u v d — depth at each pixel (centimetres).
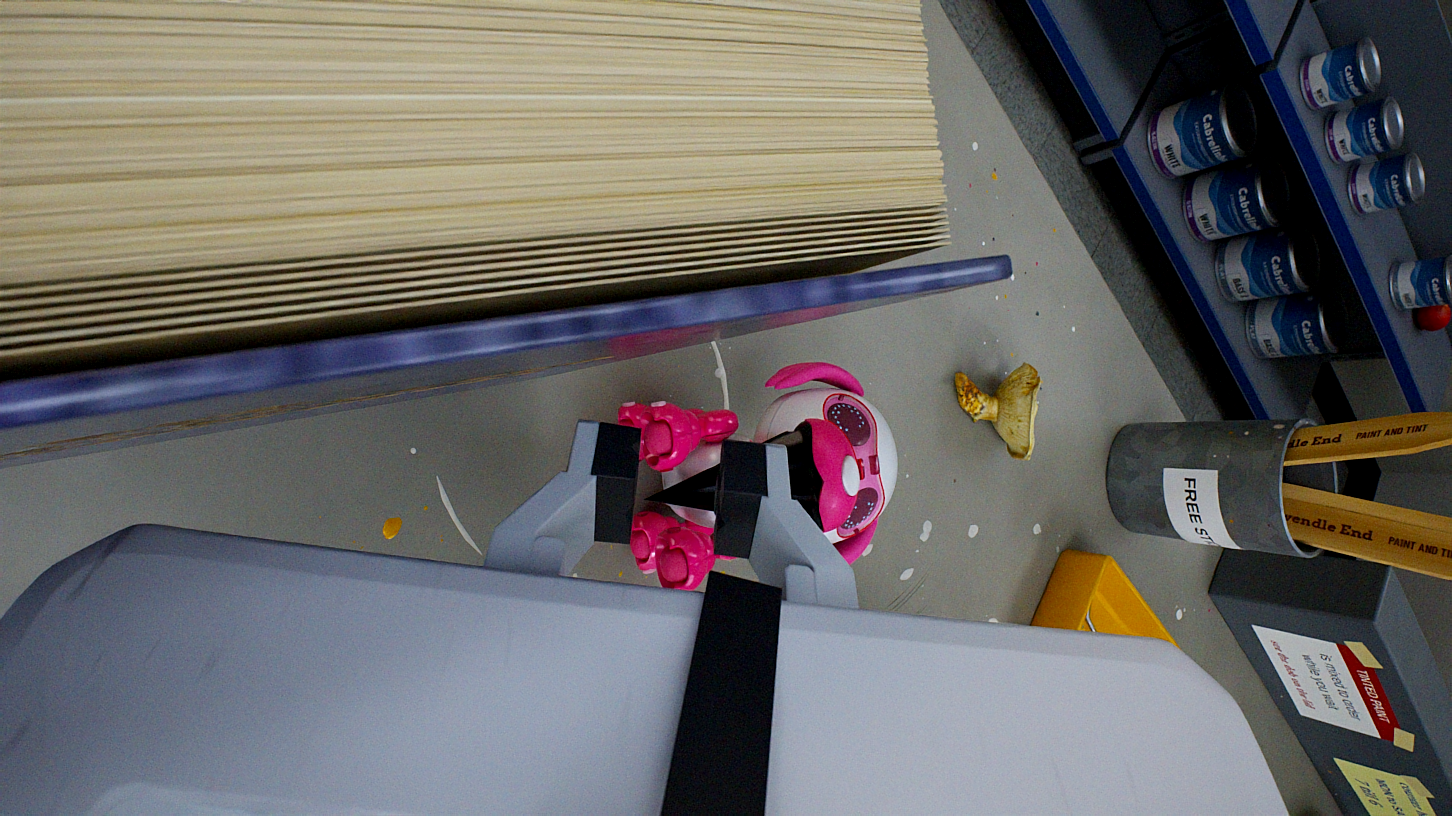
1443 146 176.8
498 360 9.5
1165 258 209.4
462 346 7.9
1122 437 60.2
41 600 10.6
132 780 9.3
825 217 11.9
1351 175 178.6
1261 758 11.8
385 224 8.5
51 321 7.0
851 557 36.7
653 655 11.7
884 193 12.0
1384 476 261.2
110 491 30.2
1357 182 176.9
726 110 10.7
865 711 11.5
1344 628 57.4
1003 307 55.5
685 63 10.4
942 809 10.6
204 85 7.7
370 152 8.5
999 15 192.6
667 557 33.8
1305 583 60.4
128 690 10.1
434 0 8.9
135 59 7.5
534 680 11.1
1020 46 195.8
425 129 8.7
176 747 9.7
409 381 11.4
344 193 8.2
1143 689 12.4
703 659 11.4
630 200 10.0
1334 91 165.4
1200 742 11.8
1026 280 56.8
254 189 7.9
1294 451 49.0
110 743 9.6
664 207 10.2
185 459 31.5
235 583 11.5
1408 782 65.0
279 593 11.5
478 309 10.1
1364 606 56.1
